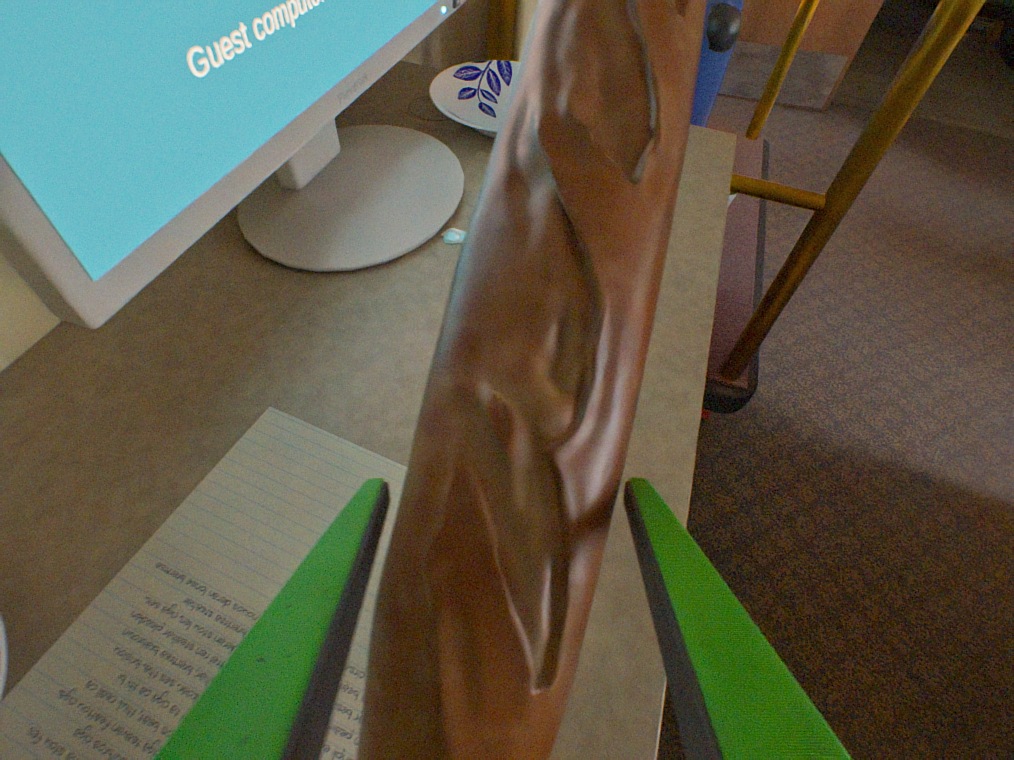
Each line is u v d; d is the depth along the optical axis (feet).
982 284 5.397
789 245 5.565
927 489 3.901
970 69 8.816
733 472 3.872
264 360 1.141
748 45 6.972
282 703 0.254
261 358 1.144
